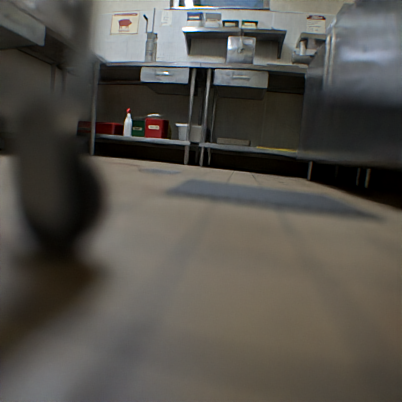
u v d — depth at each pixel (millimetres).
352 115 1026
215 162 2929
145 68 2284
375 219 595
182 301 192
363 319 181
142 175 1098
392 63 723
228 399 111
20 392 99
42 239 245
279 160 2776
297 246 349
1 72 167
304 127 1900
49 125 233
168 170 1486
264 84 2086
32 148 229
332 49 1216
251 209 586
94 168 233
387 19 750
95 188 225
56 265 224
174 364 130
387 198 1215
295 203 709
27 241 268
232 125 2848
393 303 205
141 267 242
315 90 1663
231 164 2893
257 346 149
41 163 228
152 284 213
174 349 142
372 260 313
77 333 144
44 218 238
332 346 151
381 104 788
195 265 260
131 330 154
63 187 229
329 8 2479
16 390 99
